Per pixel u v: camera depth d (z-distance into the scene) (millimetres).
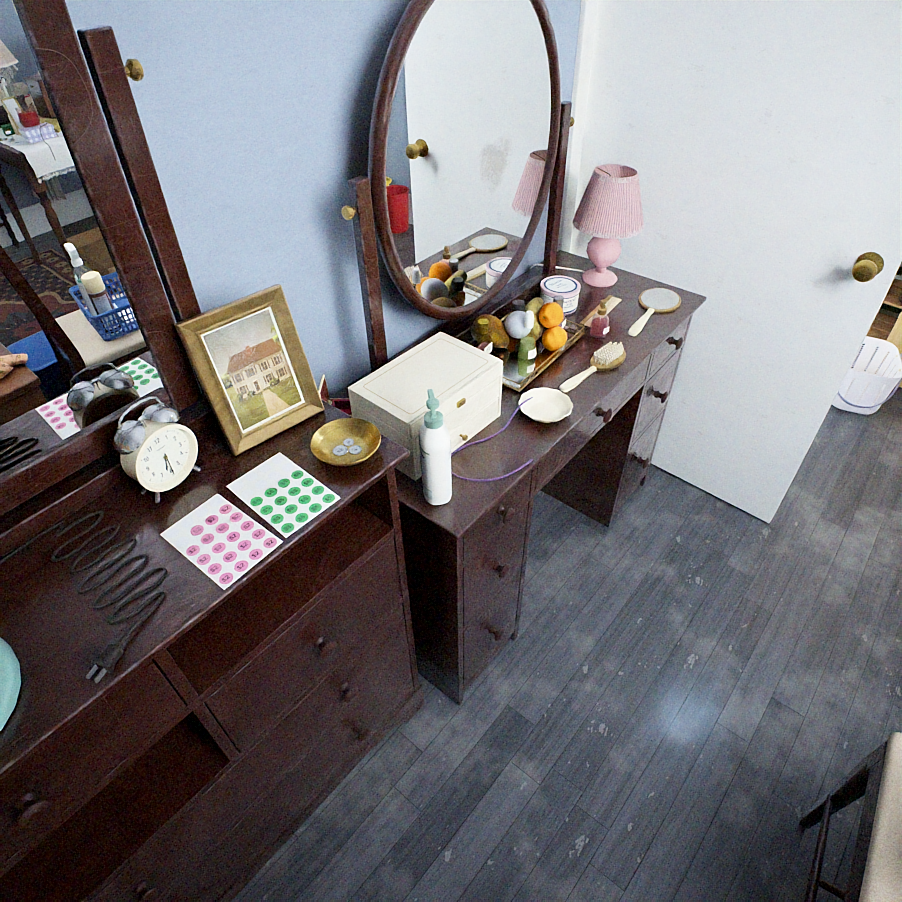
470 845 1339
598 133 1686
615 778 1436
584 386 1358
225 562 804
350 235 1225
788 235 1488
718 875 1277
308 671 1055
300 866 1312
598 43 1551
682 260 1719
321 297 1239
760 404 1787
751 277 1609
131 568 800
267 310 926
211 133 913
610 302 1624
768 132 1396
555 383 1369
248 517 862
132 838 900
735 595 1803
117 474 904
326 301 1255
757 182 1473
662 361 1649
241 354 919
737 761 1453
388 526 1072
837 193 1365
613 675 1630
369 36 1049
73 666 696
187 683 815
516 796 1413
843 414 2408
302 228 1126
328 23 977
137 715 765
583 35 1499
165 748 1003
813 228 1440
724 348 1773
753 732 1503
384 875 1298
